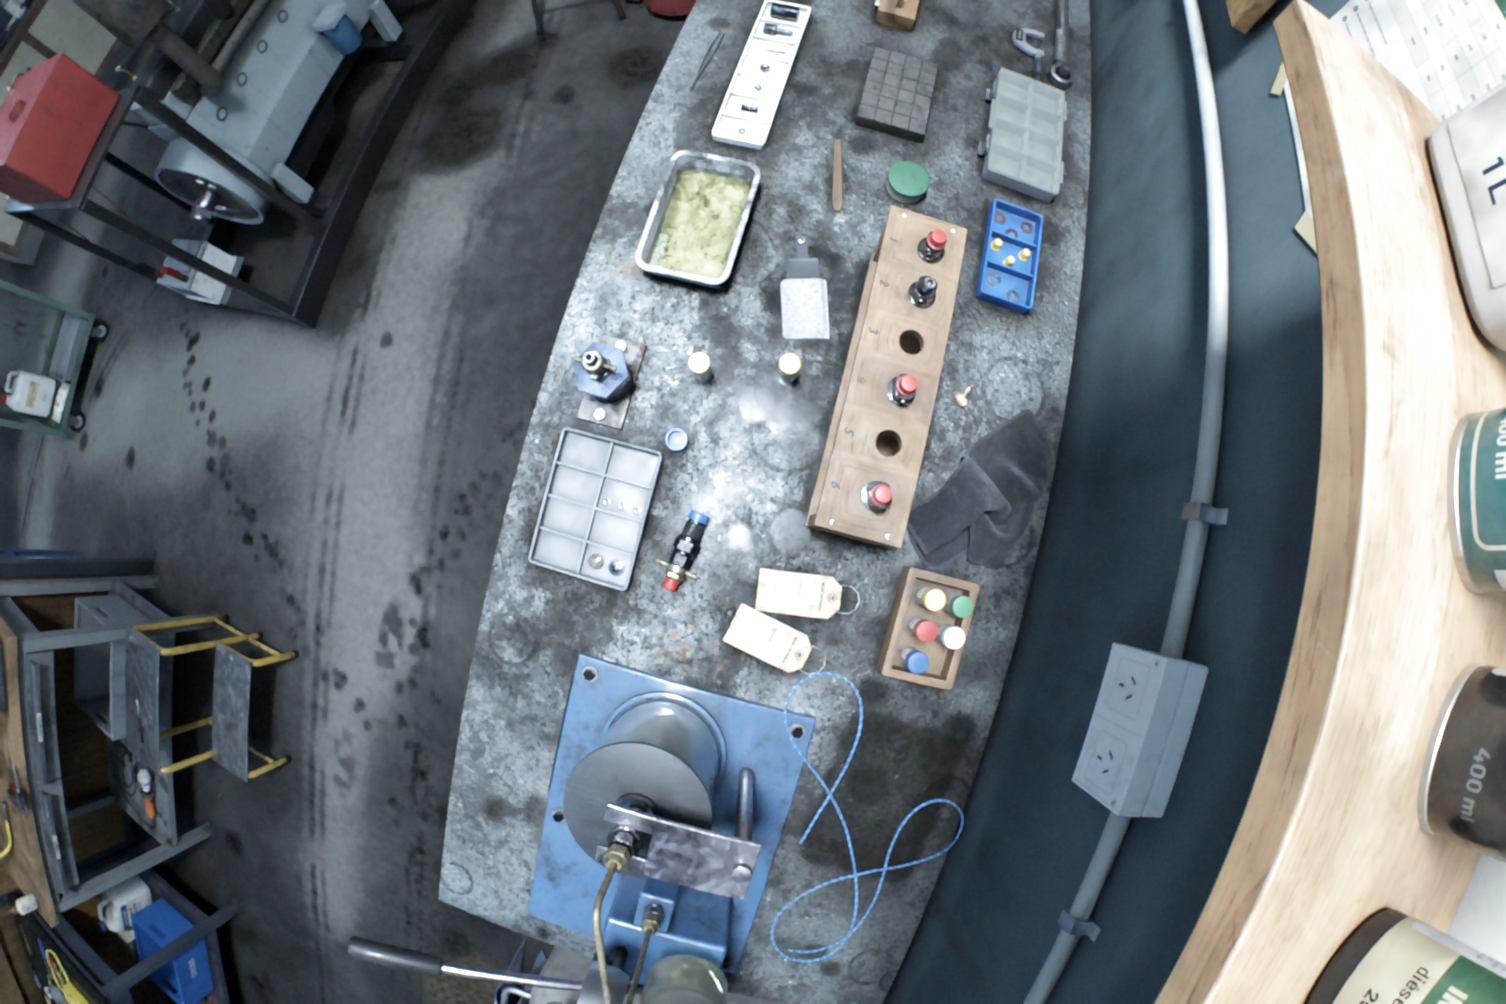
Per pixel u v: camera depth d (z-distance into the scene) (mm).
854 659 703
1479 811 80
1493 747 82
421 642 1581
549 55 1722
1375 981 81
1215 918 120
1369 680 112
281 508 1604
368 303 1653
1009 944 483
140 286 1665
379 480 1613
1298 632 132
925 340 598
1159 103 569
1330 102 127
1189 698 367
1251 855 119
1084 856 436
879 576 710
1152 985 284
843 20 769
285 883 1504
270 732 1549
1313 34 129
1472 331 121
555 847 670
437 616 1587
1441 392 119
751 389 725
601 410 708
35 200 645
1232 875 122
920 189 720
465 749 690
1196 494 415
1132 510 540
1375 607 113
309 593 1586
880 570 710
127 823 1358
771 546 712
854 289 735
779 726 685
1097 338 691
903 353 597
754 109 747
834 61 762
